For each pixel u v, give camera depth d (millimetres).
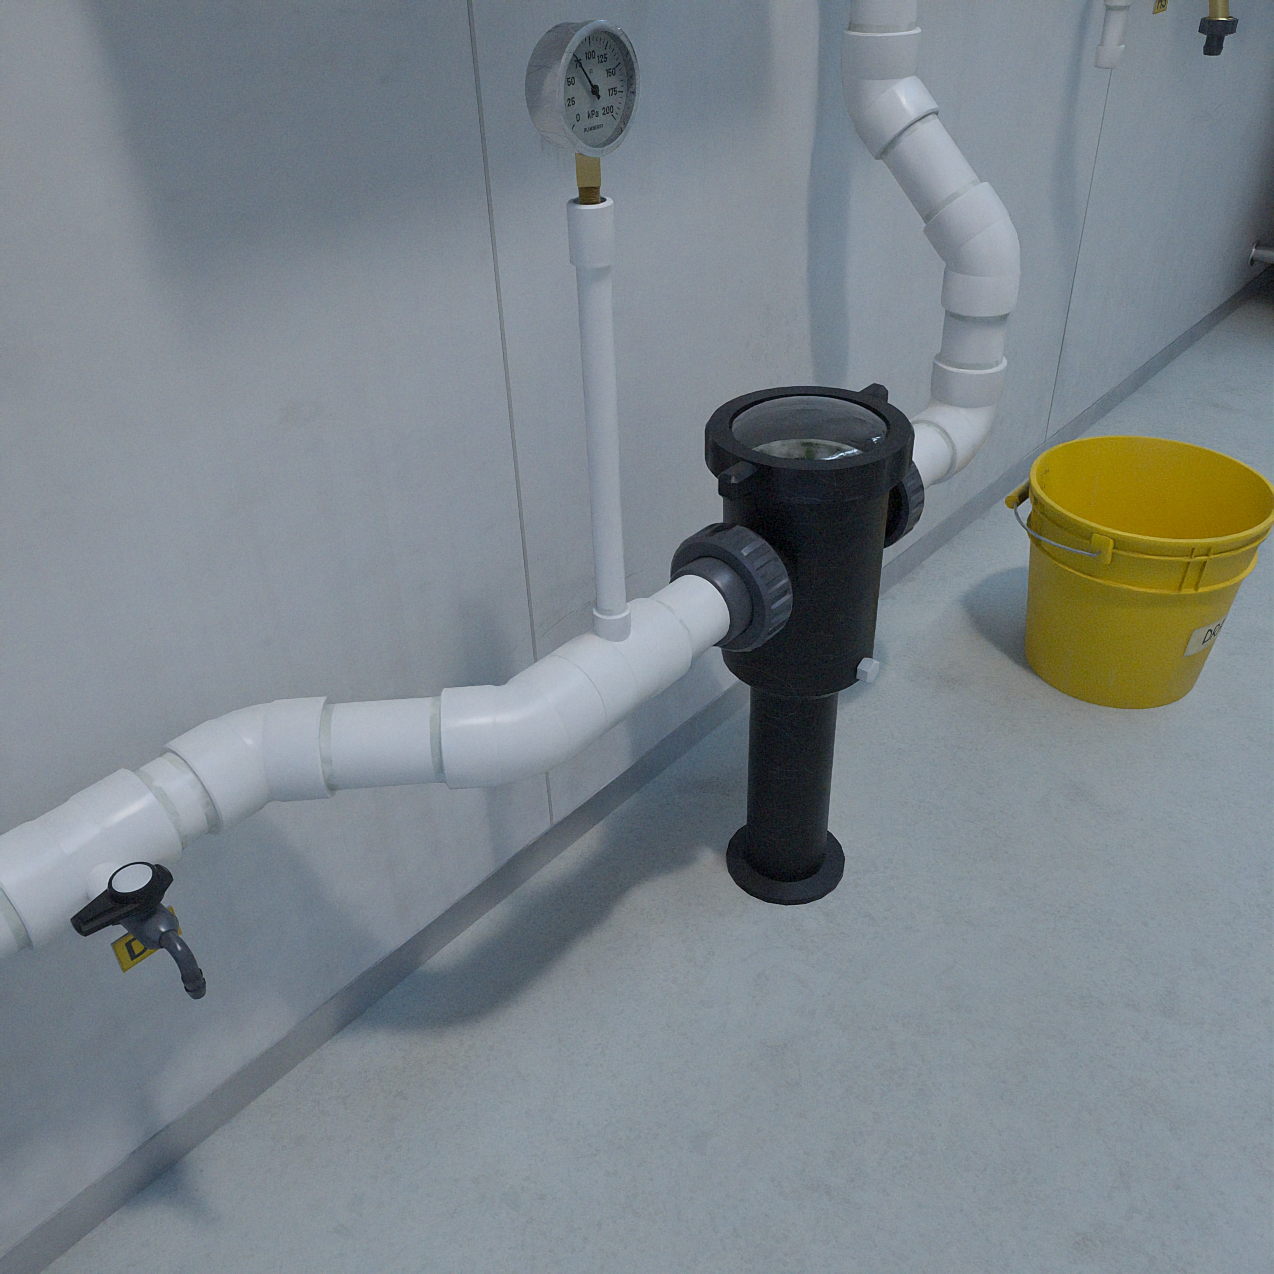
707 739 1434
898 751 1403
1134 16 1656
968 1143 984
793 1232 927
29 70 620
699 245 1098
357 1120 1021
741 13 1029
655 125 996
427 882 1125
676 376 1142
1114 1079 1029
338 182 784
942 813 1313
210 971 950
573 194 952
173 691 828
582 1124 1011
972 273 1091
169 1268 920
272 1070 1046
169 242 711
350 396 854
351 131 778
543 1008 1112
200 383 759
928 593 1689
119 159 671
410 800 1064
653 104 985
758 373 1250
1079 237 1787
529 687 808
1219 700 1463
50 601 734
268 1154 997
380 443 891
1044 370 1871
